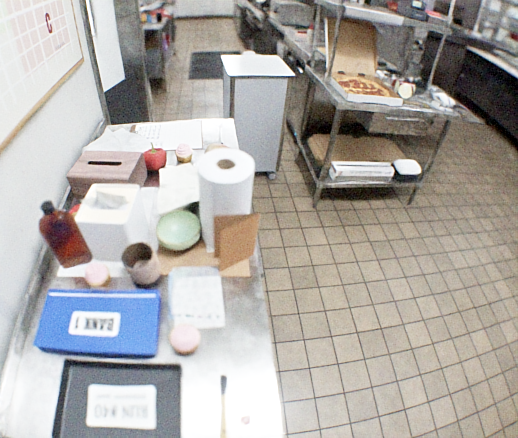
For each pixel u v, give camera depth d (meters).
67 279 0.713
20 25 0.571
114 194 0.670
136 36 1.870
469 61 3.407
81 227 0.660
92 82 1.131
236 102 1.883
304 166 2.511
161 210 0.803
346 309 1.582
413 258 1.804
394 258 1.814
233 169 0.634
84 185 0.871
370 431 1.105
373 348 1.405
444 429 1.035
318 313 1.576
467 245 1.855
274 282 1.729
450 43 2.345
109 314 0.613
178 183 0.941
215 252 0.742
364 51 1.696
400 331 1.455
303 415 1.198
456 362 1.274
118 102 1.920
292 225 2.040
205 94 3.574
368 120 1.626
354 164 1.970
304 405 1.232
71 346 0.556
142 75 2.091
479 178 2.448
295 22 2.887
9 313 0.575
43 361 0.559
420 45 1.775
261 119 1.987
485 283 1.609
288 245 1.920
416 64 1.780
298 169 2.481
